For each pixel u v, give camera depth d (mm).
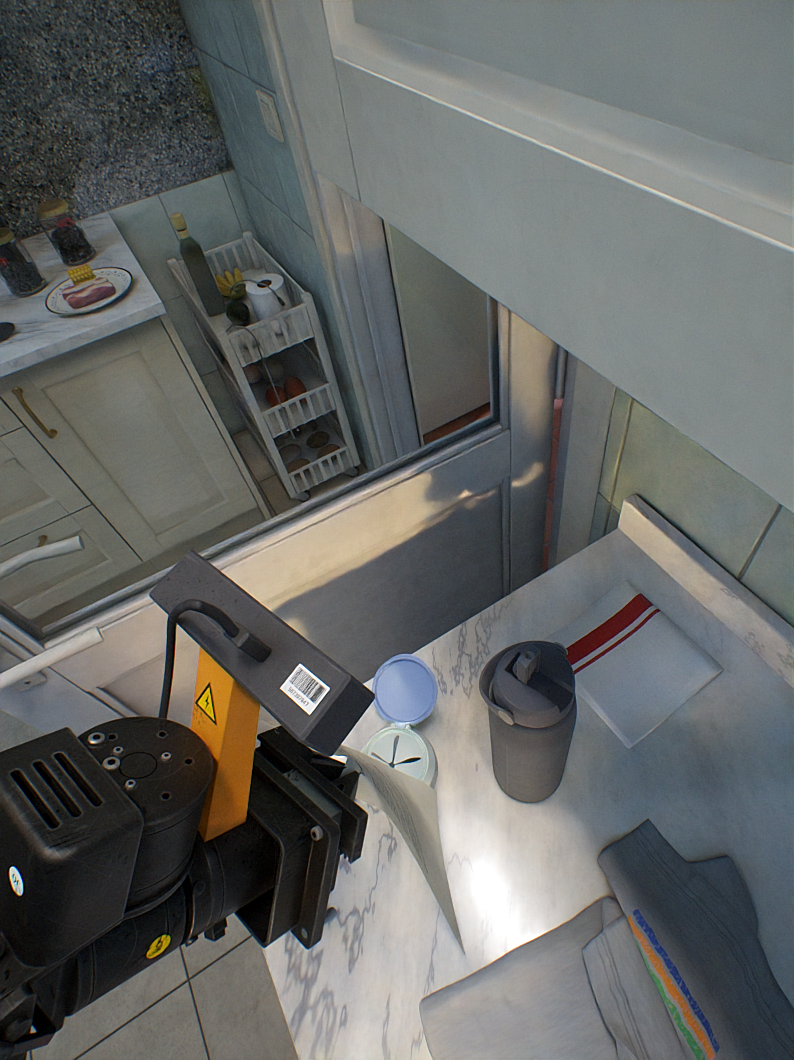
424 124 191
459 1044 482
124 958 234
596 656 682
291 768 322
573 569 766
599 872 554
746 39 102
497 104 160
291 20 238
